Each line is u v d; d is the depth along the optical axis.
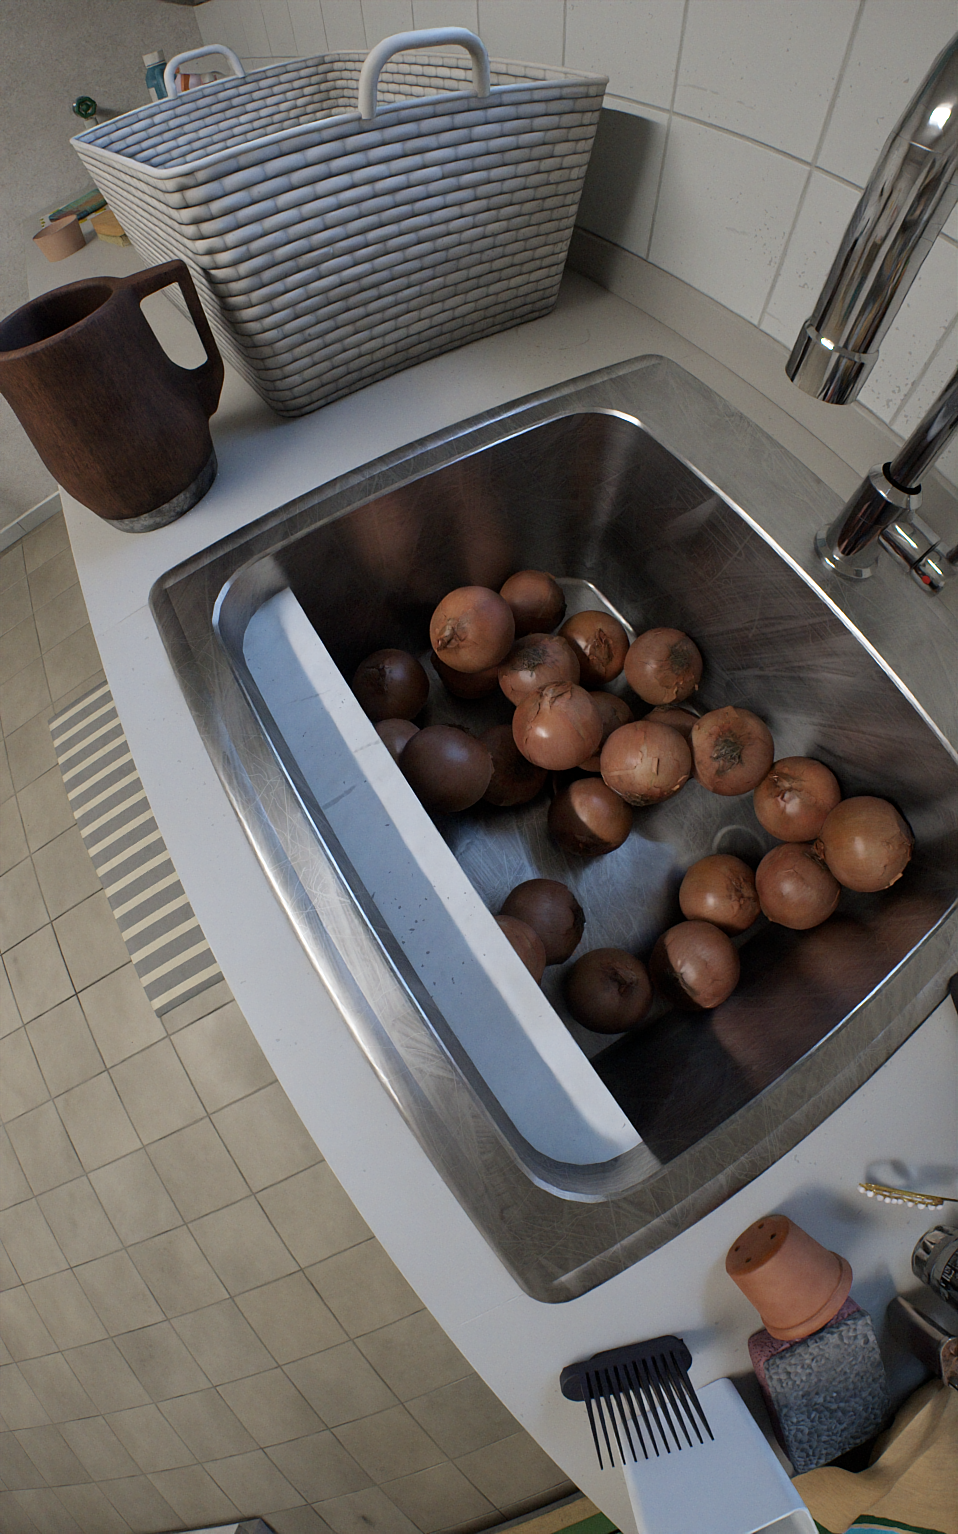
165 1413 0.754
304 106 0.460
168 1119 1.029
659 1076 0.350
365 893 0.330
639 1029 0.460
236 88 0.404
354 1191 0.245
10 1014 1.110
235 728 0.335
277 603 0.416
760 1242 0.204
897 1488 0.134
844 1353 0.169
